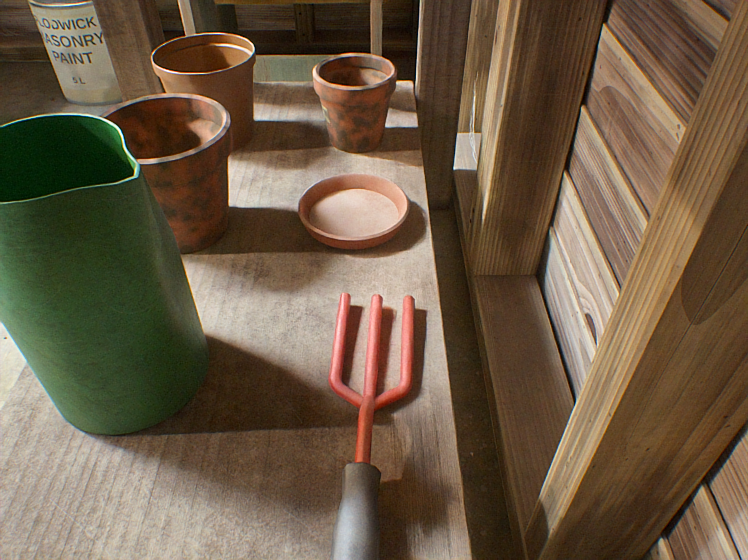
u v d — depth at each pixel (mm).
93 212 339
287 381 497
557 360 724
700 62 427
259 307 561
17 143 396
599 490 426
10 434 461
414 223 654
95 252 353
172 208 565
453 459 443
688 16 440
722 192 248
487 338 751
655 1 492
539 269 847
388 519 410
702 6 420
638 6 525
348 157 755
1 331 826
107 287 368
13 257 340
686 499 446
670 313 299
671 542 476
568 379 728
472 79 1055
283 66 1094
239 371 505
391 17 1505
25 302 360
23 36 1499
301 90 896
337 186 688
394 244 628
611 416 362
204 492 425
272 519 411
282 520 410
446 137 925
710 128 251
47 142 407
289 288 580
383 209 664
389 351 520
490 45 1013
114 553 394
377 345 512
